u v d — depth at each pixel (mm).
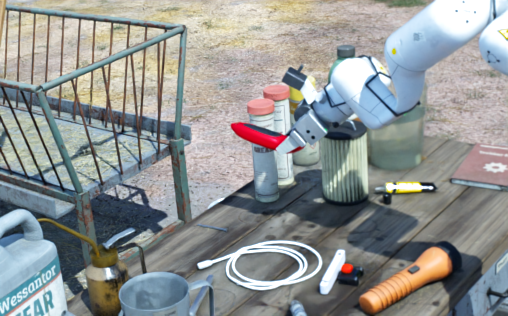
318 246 1812
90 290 1652
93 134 3546
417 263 1617
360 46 5804
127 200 4099
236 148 4508
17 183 3239
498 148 2102
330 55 5715
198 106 5141
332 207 1963
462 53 5438
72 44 6658
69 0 8149
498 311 2814
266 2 7188
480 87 4868
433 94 4863
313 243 1827
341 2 6898
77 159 3331
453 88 4910
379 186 2029
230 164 4331
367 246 1788
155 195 4115
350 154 1917
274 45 6069
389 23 6223
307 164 2170
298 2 7062
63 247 3753
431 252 1627
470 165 2037
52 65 6281
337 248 1796
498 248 1746
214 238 1898
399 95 1537
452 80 5028
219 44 6239
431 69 5241
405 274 1591
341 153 1917
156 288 1512
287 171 2081
